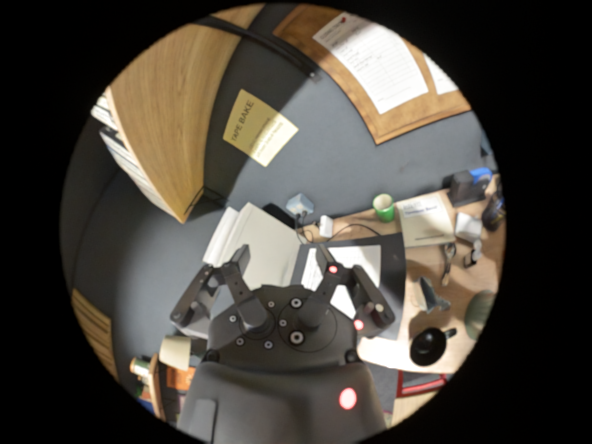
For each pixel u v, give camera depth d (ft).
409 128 0.349
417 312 0.419
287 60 0.272
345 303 0.823
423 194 0.753
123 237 1.039
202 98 0.459
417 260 0.640
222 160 1.432
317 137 0.878
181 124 0.508
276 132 0.934
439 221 0.478
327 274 0.233
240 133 0.996
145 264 1.376
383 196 1.032
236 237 1.381
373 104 0.381
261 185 1.787
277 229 1.801
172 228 1.973
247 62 0.288
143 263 1.344
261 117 0.799
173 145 0.602
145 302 1.125
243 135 1.018
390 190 1.022
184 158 0.912
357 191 1.290
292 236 1.971
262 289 0.219
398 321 0.395
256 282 1.426
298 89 0.502
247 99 0.627
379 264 0.749
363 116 0.502
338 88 0.405
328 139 0.859
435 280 0.396
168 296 1.580
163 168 0.656
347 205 1.593
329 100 0.523
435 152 0.324
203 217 2.519
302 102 0.604
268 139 1.028
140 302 1.029
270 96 0.594
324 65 0.252
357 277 0.234
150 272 1.426
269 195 1.976
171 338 1.029
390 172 0.838
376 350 0.507
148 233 1.541
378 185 1.060
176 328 1.421
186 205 1.780
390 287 0.584
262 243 1.596
